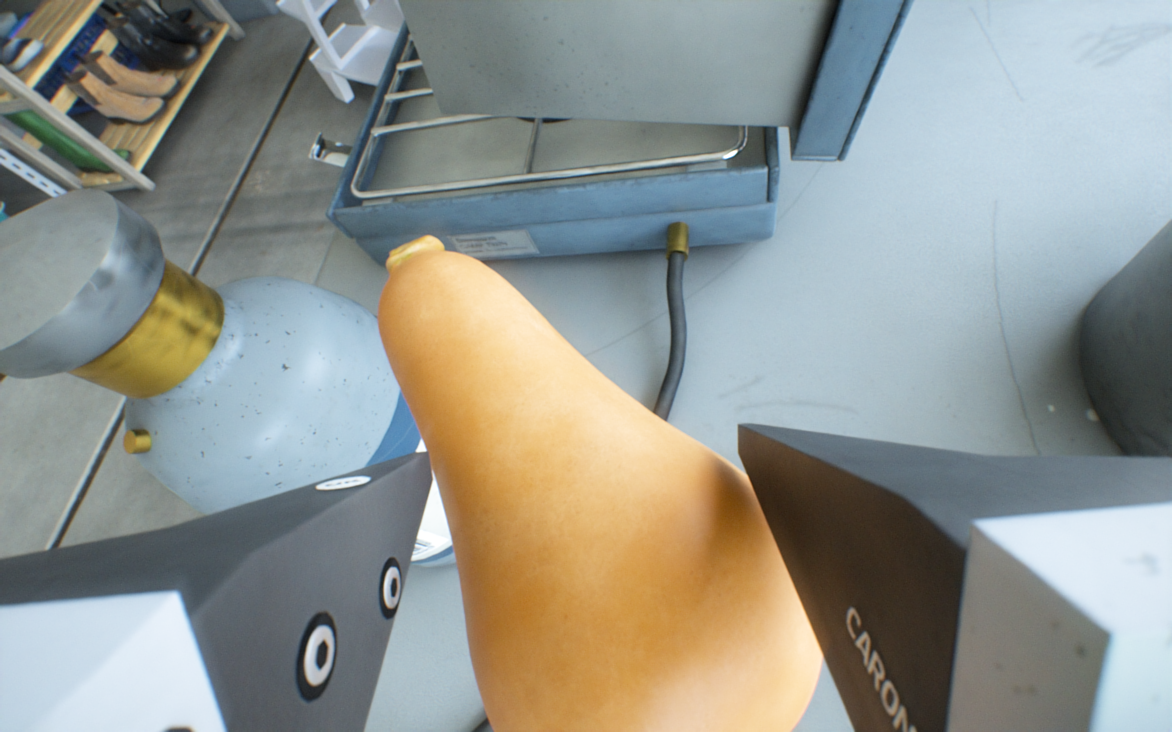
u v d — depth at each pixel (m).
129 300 0.143
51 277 0.133
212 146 2.046
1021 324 0.306
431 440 0.106
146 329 0.154
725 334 0.348
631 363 0.356
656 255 0.390
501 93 0.291
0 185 2.341
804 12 0.232
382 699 0.302
